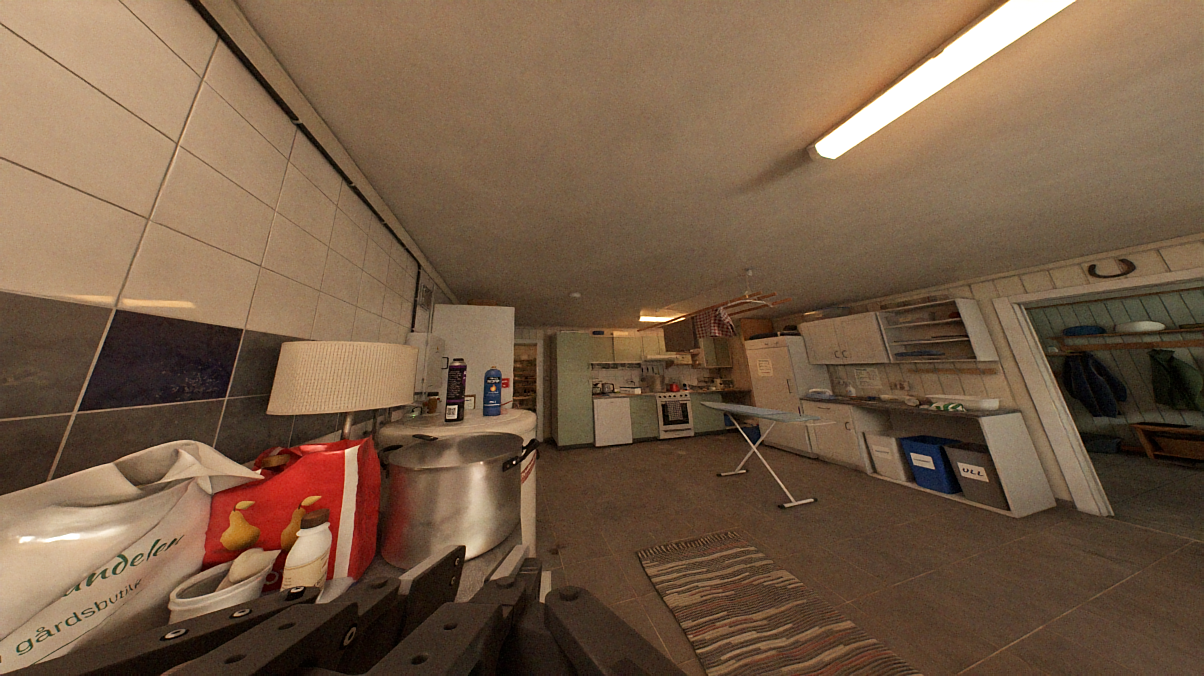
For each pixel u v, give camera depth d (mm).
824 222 1332
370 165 906
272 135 635
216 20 503
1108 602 1150
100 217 375
